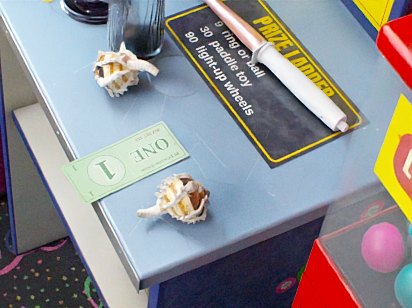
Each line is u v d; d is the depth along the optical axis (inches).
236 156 48.93
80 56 52.12
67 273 84.81
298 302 42.18
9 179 76.78
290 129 50.38
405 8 51.78
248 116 50.64
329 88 52.52
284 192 47.82
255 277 51.79
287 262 52.41
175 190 44.85
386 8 52.96
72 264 85.44
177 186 44.93
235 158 48.84
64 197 66.60
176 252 44.99
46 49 52.19
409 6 59.56
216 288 50.40
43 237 85.09
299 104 51.55
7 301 82.42
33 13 53.83
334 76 53.18
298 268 53.73
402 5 51.55
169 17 54.67
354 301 37.33
